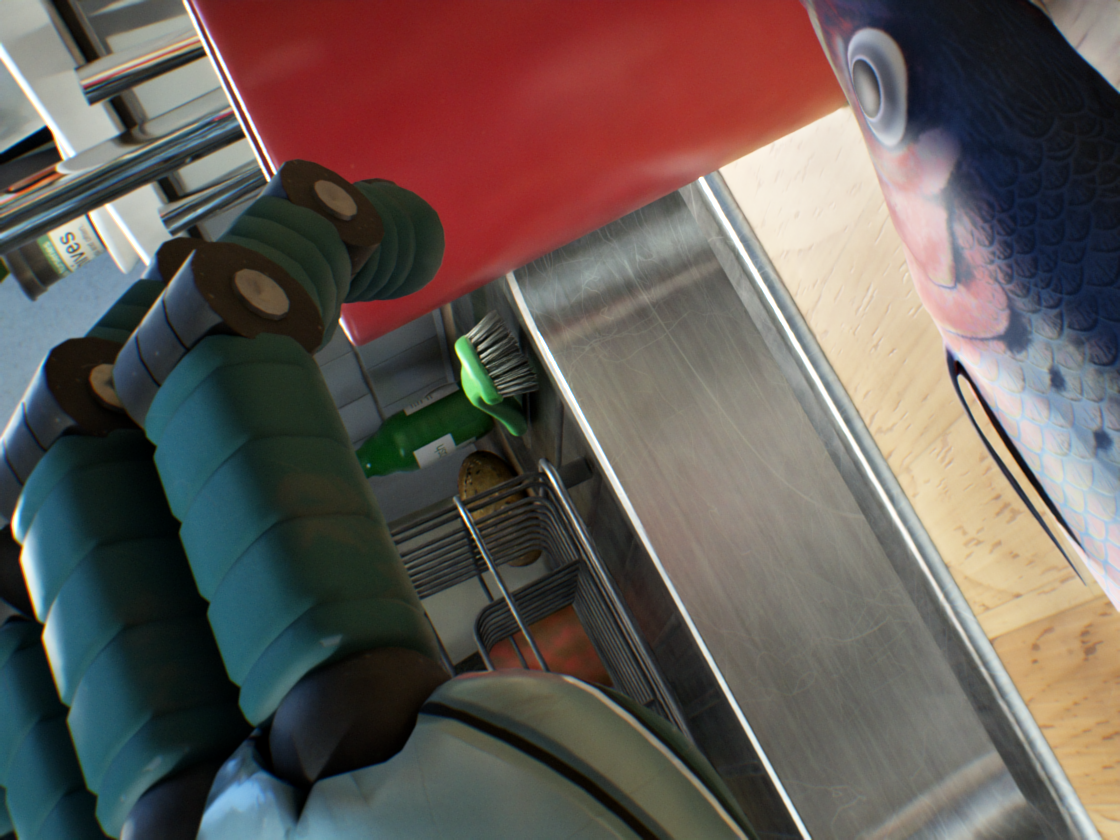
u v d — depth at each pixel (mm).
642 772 113
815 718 846
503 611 1077
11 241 662
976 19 190
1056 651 349
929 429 360
